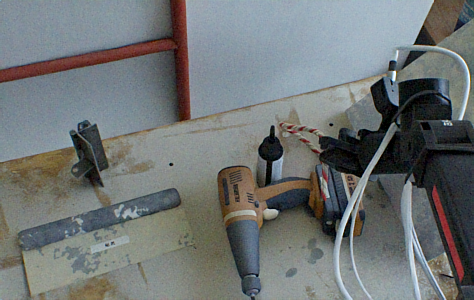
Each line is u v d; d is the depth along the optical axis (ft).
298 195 3.487
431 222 3.500
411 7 5.442
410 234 2.419
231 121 3.931
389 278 3.421
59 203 3.568
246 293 3.237
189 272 3.383
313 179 3.497
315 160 3.806
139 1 4.346
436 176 2.295
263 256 3.453
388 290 3.382
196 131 3.878
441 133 2.424
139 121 5.644
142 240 3.460
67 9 4.212
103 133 5.635
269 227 3.549
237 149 3.821
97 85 5.007
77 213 3.540
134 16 4.457
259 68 5.506
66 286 3.314
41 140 5.436
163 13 4.521
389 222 3.604
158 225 3.513
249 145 3.842
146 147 3.797
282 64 5.565
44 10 4.160
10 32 4.241
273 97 6.010
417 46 2.914
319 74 5.911
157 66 5.030
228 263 3.421
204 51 5.050
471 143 2.380
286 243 3.502
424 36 6.674
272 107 4.005
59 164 3.705
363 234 3.555
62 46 4.502
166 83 5.267
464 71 2.761
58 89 4.904
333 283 3.390
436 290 2.764
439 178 2.276
